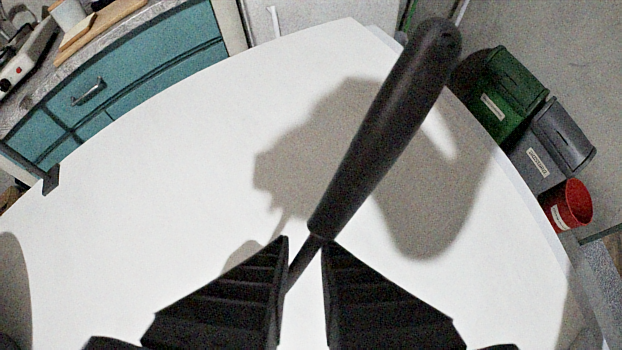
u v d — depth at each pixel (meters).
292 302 0.278
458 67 1.340
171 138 0.394
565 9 0.540
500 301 0.250
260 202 0.336
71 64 0.364
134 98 0.578
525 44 0.828
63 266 0.297
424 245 0.297
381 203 0.325
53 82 0.358
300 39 0.485
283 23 0.585
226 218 0.329
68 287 0.280
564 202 0.765
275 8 0.496
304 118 0.391
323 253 0.127
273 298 0.084
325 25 0.506
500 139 1.039
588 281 0.771
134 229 0.326
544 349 0.202
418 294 0.271
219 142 0.382
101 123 0.562
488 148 0.354
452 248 0.291
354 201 0.122
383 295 0.094
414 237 0.302
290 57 0.459
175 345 0.054
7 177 0.758
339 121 0.385
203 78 0.454
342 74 0.430
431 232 0.303
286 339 0.258
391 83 0.102
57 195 0.363
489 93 0.961
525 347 0.211
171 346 0.053
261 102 0.412
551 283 0.244
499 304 0.248
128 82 0.531
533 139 0.822
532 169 0.890
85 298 0.274
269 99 0.414
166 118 0.416
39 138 0.441
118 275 0.294
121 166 0.378
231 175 0.356
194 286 0.289
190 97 0.433
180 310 0.074
